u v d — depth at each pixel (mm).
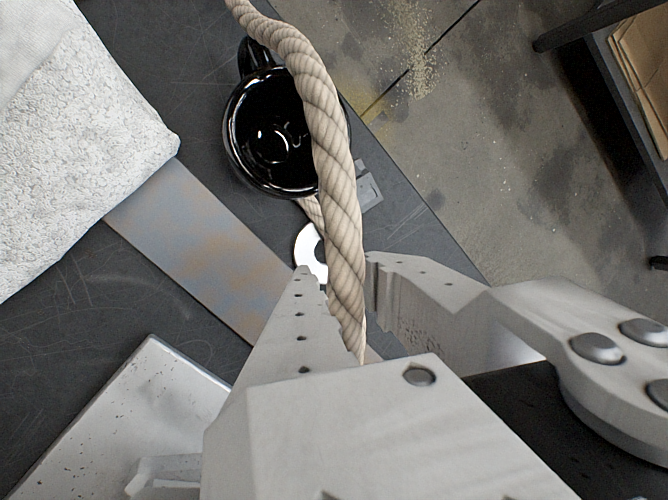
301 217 247
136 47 203
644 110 1322
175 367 218
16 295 195
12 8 149
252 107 203
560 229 1535
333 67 1119
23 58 152
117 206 202
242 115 195
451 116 1287
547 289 66
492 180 1381
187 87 214
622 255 1697
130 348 218
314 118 103
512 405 51
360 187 233
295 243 244
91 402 205
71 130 160
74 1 188
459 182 1328
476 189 1359
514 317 60
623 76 1285
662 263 1715
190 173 214
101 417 207
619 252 1687
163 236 212
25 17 150
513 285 68
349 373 51
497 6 1306
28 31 151
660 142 1373
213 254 223
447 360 81
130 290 215
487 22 1298
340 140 101
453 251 294
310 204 235
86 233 204
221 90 221
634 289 1757
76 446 204
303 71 111
